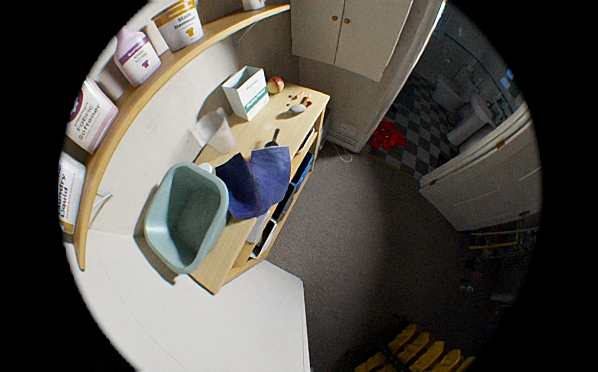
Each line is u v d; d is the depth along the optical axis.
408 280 1.197
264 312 0.496
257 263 0.981
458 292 1.085
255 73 0.521
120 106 0.161
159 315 0.201
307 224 1.373
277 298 0.673
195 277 0.435
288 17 0.538
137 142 0.306
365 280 1.220
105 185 0.233
